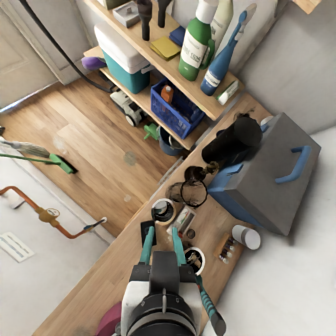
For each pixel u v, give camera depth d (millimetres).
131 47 661
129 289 105
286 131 364
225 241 401
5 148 964
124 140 1301
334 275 244
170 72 515
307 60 432
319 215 333
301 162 289
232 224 447
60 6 917
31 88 1153
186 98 931
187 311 90
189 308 94
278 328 252
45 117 1180
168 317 80
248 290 340
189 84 524
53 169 1099
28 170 949
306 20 378
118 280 337
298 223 359
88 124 1255
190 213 414
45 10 878
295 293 268
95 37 1114
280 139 351
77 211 984
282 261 326
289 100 543
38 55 1042
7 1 743
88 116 1273
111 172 1202
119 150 1266
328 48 388
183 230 397
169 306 86
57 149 1142
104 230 1051
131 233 369
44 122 1168
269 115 621
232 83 513
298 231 345
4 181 711
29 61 1028
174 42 559
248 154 358
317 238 303
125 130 1328
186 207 399
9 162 885
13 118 1118
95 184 1147
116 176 1204
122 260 349
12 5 771
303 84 480
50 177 1081
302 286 267
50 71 1174
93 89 1351
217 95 545
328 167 407
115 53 673
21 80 1067
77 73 1297
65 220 820
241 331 293
